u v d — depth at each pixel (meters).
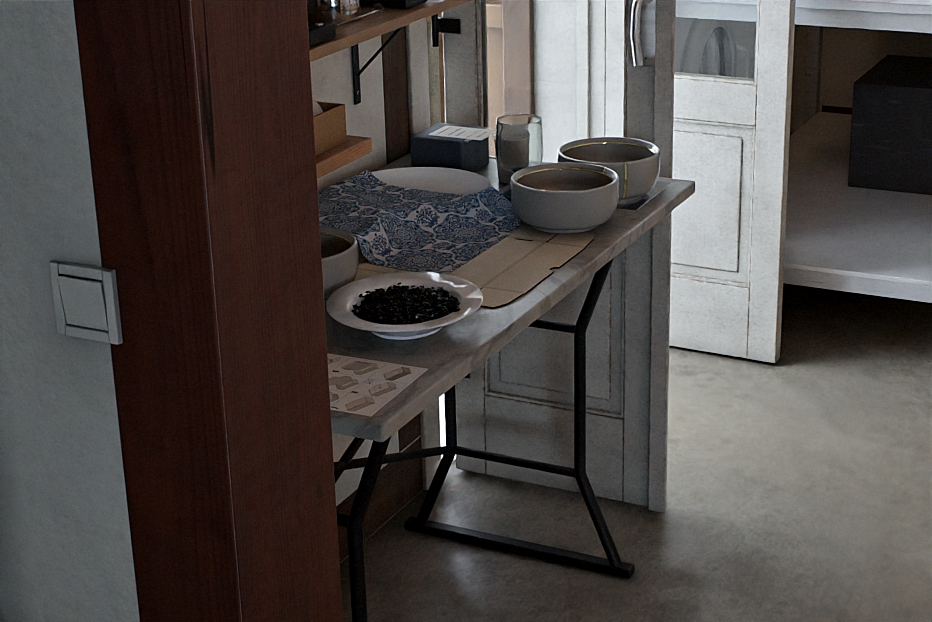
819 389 4.064
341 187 2.994
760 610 3.105
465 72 3.349
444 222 2.853
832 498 3.521
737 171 4.090
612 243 2.763
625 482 3.492
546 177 2.920
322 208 2.844
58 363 1.763
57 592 1.882
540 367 3.503
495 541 3.343
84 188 1.667
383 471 3.427
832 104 6.224
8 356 1.794
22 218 1.719
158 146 1.605
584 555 3.278
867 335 4.389
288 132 1.713
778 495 3.541
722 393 4.056
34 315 1.756
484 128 3.208
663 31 3.114
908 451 3.725
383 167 3.242
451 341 2.367
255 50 1.638
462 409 3.622
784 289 4.738
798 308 4.591
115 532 1.807
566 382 3.486
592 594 3.175
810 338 4.380
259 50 1.645
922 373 4.140
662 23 3.110
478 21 3.302
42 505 1.846
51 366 1.769
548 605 3.142
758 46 3.958
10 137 1.690
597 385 3.454
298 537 1.845
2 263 1.753
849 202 4.716
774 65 3.951
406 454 3.141
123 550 1.811
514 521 3.462
